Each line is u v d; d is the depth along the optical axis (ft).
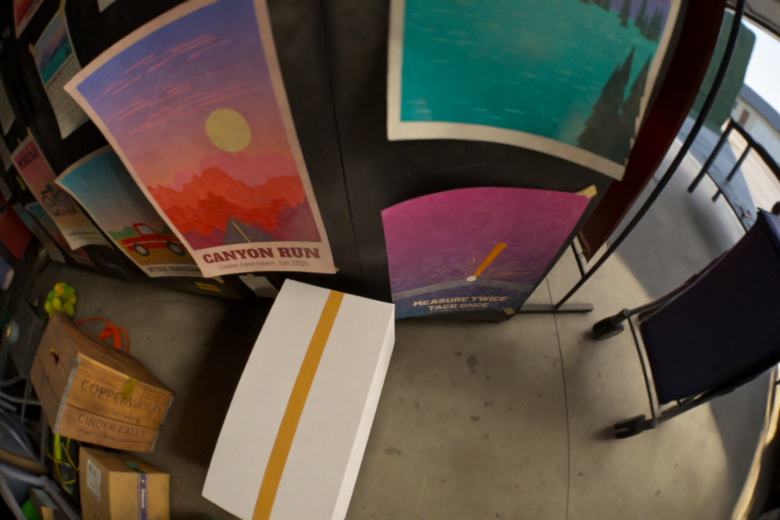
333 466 1.484
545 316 3.177
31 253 3.626
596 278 3.493
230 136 1.209
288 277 2.408
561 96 0.950
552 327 3.086
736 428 1.567
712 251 3.853
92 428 1.170
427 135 1.156
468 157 1.292
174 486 1.744
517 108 1.039
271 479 1.381
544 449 2.242
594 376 2.673
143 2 0.505
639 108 0.855
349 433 1.630
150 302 3.152
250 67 0.917
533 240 1.748
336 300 2.232
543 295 3.352
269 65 0.920
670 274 3.509
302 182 1.487
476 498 1.993
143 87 0.845
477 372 2.806
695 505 1.110
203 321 3.058
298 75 0.979
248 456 1.460
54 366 1.038
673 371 1.686
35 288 2.952
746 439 1.303
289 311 2.163
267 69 0.935
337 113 1.138
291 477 1.409
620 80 0.801
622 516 1.512
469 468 2.196
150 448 1.910
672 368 1.709
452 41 0.835
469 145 1.235
